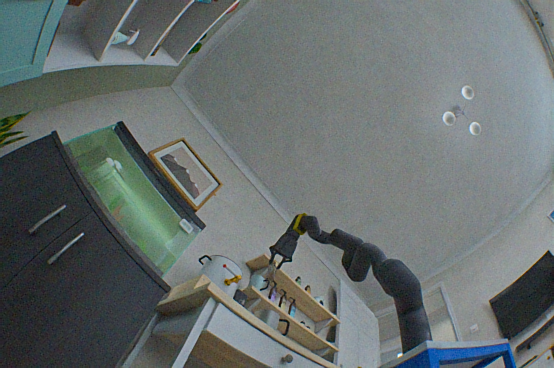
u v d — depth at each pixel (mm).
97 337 283
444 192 1709
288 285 1402
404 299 480
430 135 1542
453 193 1685
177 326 546
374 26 1275
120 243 488
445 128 1472
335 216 2082
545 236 889
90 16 453
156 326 651
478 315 1178
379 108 1574
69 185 416
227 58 1646
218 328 470
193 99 1863
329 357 1396
